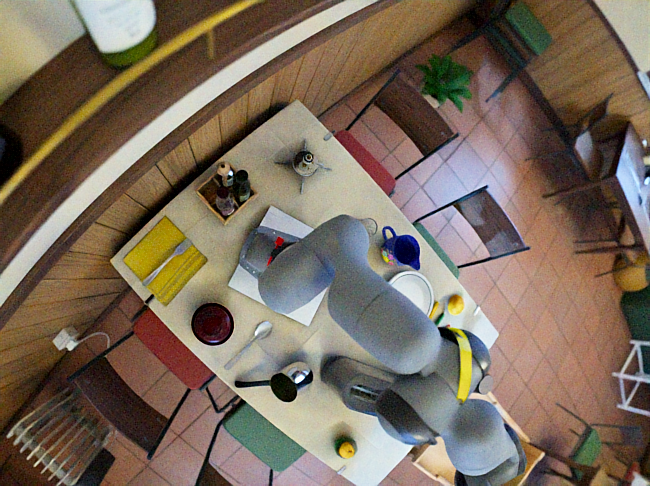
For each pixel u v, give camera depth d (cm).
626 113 181.3
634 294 249.2
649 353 248.7
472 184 212.5
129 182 64.9
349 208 105.3
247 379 91.5
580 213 248.5
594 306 244.7
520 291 216.4
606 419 245.9
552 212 235.4
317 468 165.5
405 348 41.9
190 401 152.5
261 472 157.1
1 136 20.7
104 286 111.4
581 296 238.9
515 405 207.6
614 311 256.4
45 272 58.7
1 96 23.6
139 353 148.4
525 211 225.4
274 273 58.8
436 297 110.7
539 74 225.1
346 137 139.6
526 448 114.0
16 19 18.5
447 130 113.9
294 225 98.5
